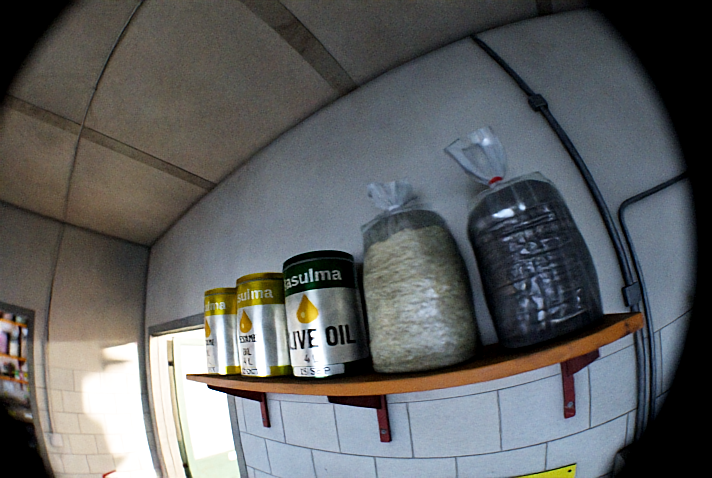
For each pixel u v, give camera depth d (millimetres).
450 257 362
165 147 916
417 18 552
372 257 430
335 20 562
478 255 345
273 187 937
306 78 761
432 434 440
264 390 420
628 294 260
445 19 544
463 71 590
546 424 311
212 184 1223
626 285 274
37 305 868
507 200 296
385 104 728
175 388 1440
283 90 795
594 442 224
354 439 534
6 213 729
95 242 1356
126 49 462
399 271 371
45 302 926
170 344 1655
